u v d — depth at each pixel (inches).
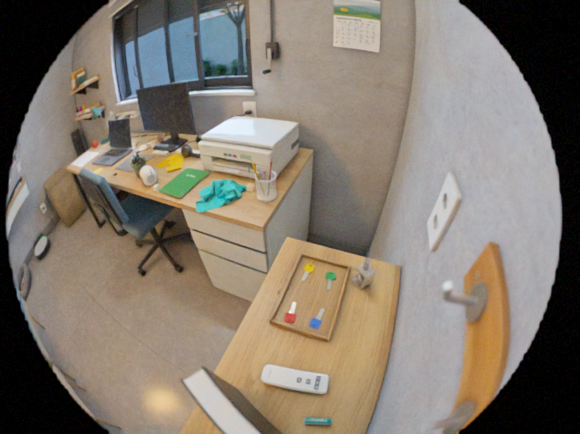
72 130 74.82
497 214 6.80
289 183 40.30
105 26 39.10
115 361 39.42
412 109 31.59
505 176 6.31
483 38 5.19
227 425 6.71
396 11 24.93
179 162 47.39
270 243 37.49
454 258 10.51
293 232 50.28
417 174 23.95
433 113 19.03
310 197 58.43
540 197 3.59
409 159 30.23
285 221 42.55
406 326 14.82
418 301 14.28
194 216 39.15
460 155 11.82
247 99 47.93
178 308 53.32
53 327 39.50
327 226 63.41
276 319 18.63
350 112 42.03
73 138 72.27
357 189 52.68
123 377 36.70
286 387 14.02
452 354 7.04
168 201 38.11
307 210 58.67
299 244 25.05
